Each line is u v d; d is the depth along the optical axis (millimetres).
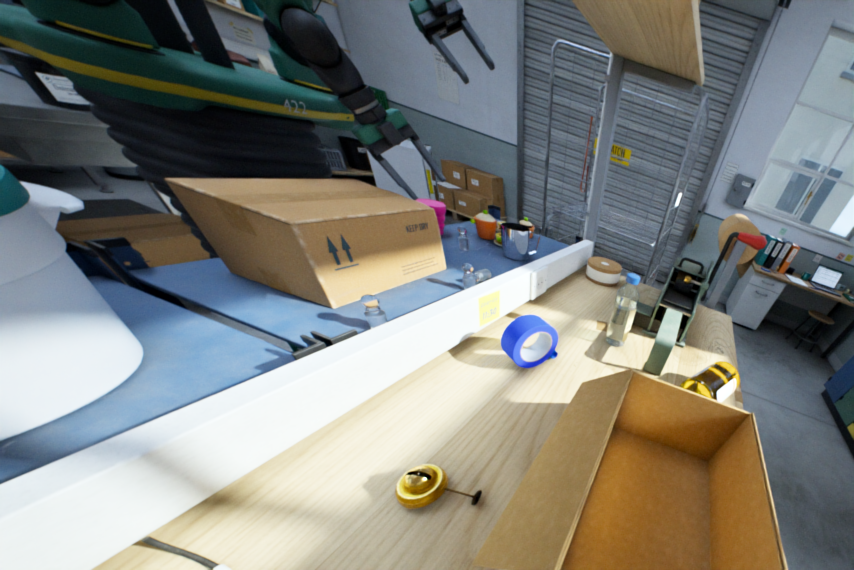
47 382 275
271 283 511
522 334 533
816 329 3801
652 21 546
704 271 950
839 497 1733
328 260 486
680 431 507
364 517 333
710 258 3715
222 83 627
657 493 458
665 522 424
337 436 395
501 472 419
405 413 450
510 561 240
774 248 3117
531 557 233
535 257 995
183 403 331
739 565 330
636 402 487
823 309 3641
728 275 1122
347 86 541
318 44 492
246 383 312
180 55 650
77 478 219
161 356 367
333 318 502
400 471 382
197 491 284
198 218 455
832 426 2330
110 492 233
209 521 295
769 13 2302
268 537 298
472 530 352
